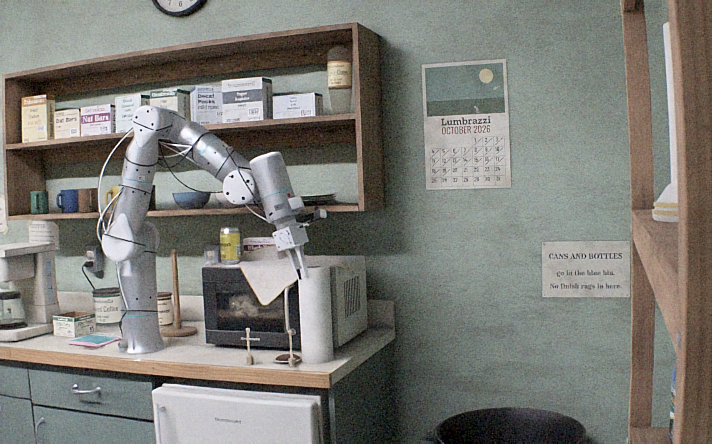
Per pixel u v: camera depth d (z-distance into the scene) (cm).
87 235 310.9
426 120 259.0
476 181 254.9
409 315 266.5
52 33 311.0
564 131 244.2
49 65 312.5
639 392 116.8
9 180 294.8
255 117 261.2
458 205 257.9
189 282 295.4
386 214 266.6
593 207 242.9
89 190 285.7
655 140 234.5
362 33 244.0
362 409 232.5
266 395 215.4
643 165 114.3
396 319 268.2
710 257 35.4
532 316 252.1
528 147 248.6
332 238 274.0
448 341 262.5
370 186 249.6
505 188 252.2
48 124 296.1
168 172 295.1
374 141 254.5
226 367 216.4
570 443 229.1
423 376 266.4
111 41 300.5
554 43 243.0
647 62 112.8
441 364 263.9
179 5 286.1
